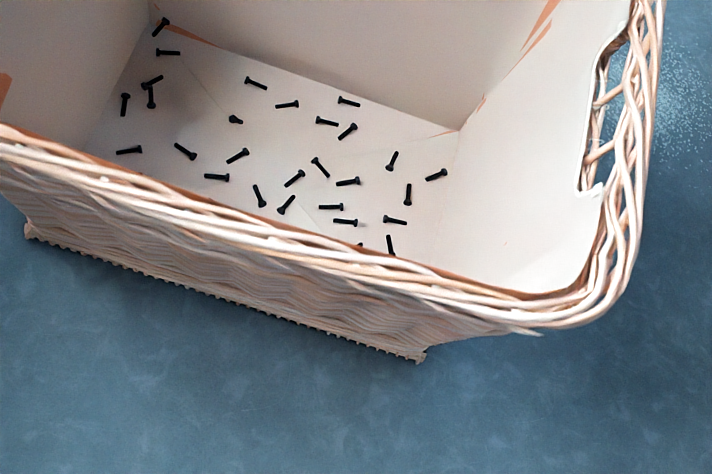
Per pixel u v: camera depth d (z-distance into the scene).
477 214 0.836
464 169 0.923
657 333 0.987
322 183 0.936
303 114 0.967
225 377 0.855
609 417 0.930
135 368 0.839
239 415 0.842
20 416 0.797
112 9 0.861
